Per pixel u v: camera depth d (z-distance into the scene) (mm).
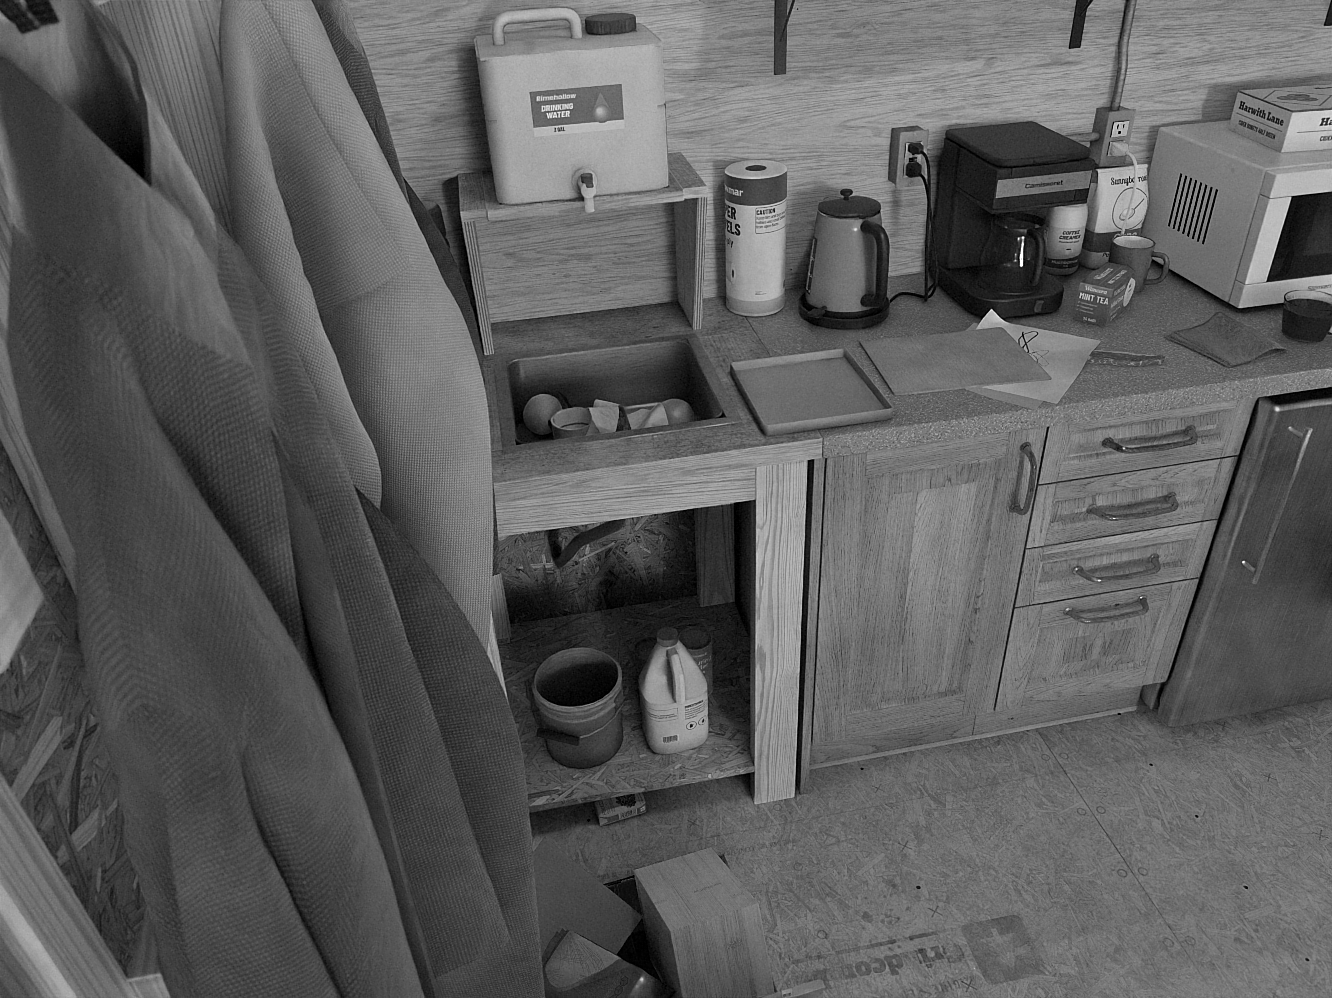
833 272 1900
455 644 682
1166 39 1990
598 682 2149
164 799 400
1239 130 1976
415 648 679
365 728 581
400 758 670
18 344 350
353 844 458
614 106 1635
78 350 348
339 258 834
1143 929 1845
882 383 1747
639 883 1787
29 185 333
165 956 469
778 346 1890
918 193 2069
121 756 396
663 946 1667
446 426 958
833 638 1903
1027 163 1781
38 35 362
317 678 626
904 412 1658
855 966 1812
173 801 400
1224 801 2073
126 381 359
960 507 1787
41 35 364
